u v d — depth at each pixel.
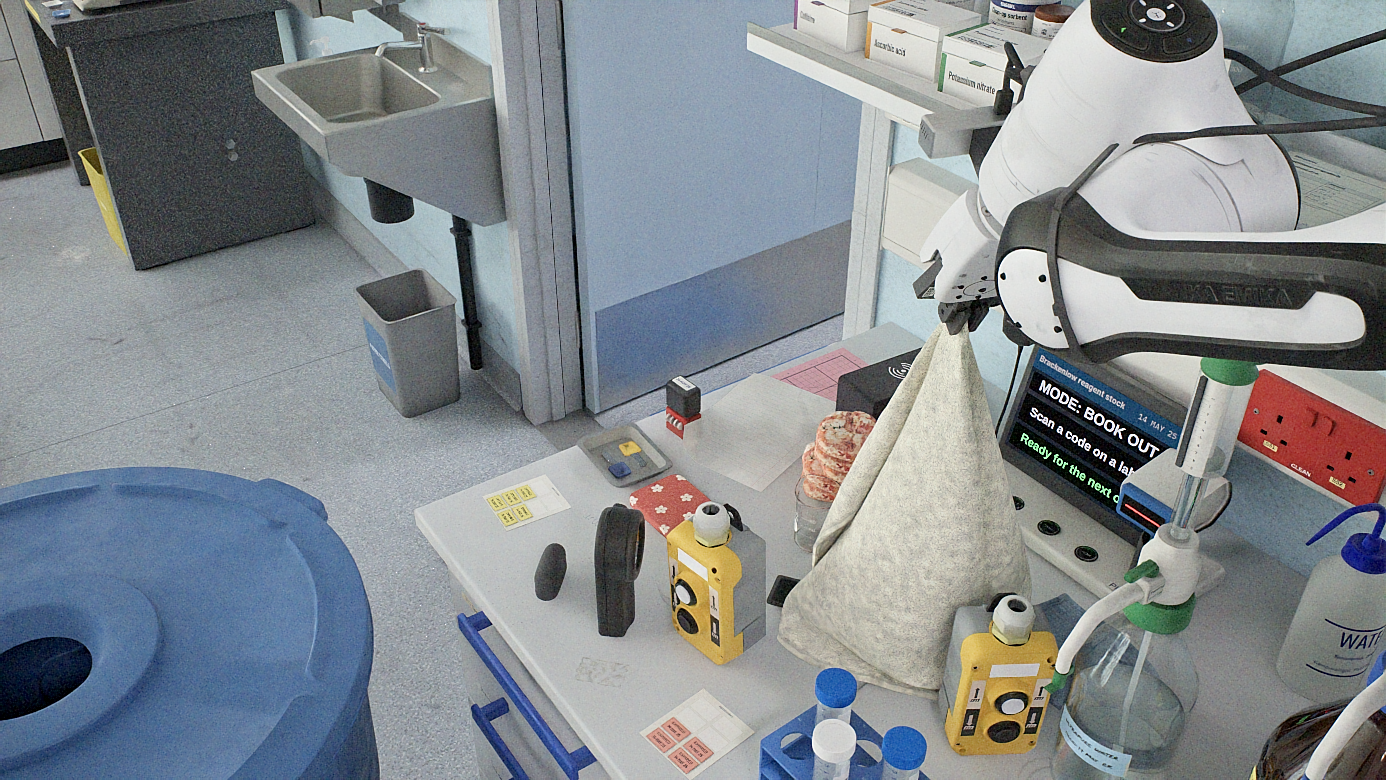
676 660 1.197
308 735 1.174
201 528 1.430
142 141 3.555
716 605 1.137
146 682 1.229
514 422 3.071
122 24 3.308
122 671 1.224
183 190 3.693
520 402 3.110
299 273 3.726
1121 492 1.175
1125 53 0.651
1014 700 1.029
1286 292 0.543
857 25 1.274
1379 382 1.143
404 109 2.806
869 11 1.239
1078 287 0.637
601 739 1.116
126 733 1.176
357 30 3.230
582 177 2.712
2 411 3.112
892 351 1.673
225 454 2.960
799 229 3.231
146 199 3.641
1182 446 0.864
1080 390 1.327
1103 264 0.620
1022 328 0.688
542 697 1.309
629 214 2.845
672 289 3.043
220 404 3.138
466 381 3.227
